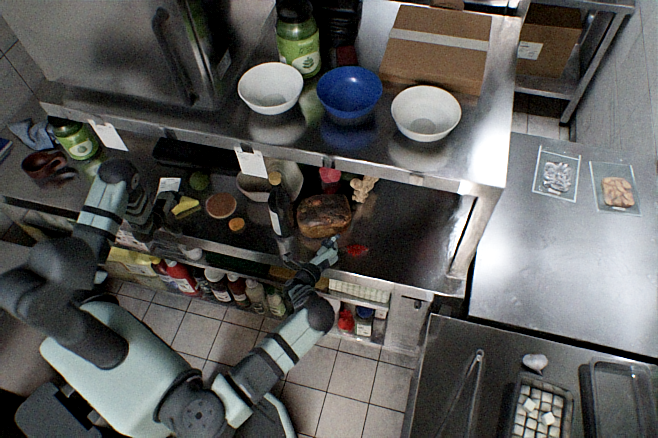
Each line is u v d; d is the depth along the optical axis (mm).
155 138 1767
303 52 1149
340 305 2117
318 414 2103
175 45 1001
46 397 902
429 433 1257
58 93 1243
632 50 2180
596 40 2764
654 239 1544
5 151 1757
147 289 2234
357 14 1199
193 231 1545
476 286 1476
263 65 1178
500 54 1268
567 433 1197
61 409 890
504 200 1643
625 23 2345
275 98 1193
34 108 1874
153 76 1103
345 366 2212
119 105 1211
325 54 1289
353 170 1121
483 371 1338
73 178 1678
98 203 1048
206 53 1055
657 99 1825
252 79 1181
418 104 1141
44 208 1658
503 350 1368
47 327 699
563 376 1324
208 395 874
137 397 850
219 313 2370
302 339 963
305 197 1602
